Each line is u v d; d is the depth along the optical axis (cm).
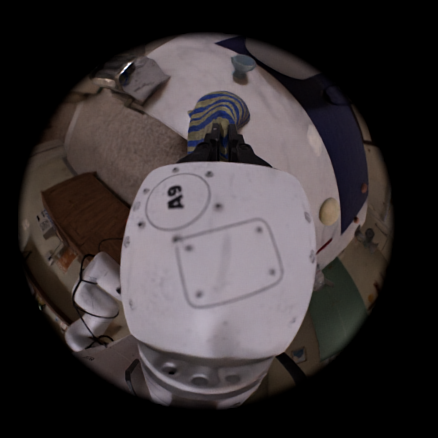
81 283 13.4
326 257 43.5
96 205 76.8
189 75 12.1
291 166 23.6
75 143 65.5
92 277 16.2
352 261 83.7
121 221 93.1
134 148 86.4
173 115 19.3
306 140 18.5
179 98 16.5
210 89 15.0
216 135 7.5
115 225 85.5
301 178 24.8
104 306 16.4
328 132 13.9
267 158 23.7
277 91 12.2
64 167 69.9
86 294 13.6
